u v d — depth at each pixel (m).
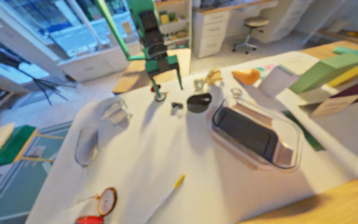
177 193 0.220
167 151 0.281
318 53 0.456
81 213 0.219
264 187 0.202
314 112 0.260
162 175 0.246
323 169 0.202
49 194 0.252
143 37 0.543
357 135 0.228
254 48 1.766
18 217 0.774
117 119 0.353
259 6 1.314
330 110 0.257
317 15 1.608
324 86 0.328
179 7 1.557
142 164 0.269
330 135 0.238
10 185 0.947
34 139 1.279
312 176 0.199
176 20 1.521
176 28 1.807
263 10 1.764
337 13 1.413
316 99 0.304
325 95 0.307
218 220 0.184
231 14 1.778
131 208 0.214
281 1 1.477
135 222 0.199
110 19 0.537
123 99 0.442
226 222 0.181
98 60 1.695
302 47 1.662
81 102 1.623
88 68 1.767
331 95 0.304
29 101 1.914
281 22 1.574
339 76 0.298
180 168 0.250
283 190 0.194
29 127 0.898
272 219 0.158
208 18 1.329
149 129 0.332
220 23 1.413
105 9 0.500
